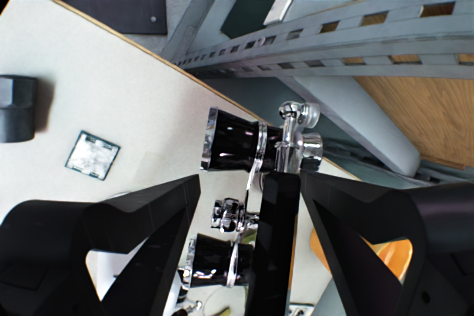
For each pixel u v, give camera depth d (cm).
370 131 35.0
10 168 20.0
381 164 54.0
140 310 6.8
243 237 33.6
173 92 26.0
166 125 26.5
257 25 58.4
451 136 31.2
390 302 6.7
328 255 8.6
